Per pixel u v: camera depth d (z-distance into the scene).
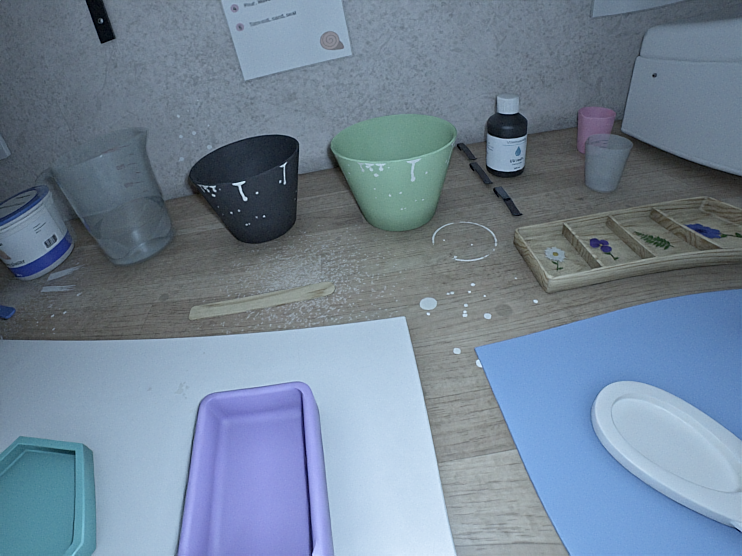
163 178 0.558
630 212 0.273
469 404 0.195
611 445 0.144
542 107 0.462
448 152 0.309
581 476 0.143
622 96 0.439
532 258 0.264
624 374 0.175
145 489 0.180
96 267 0.441
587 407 0.168
